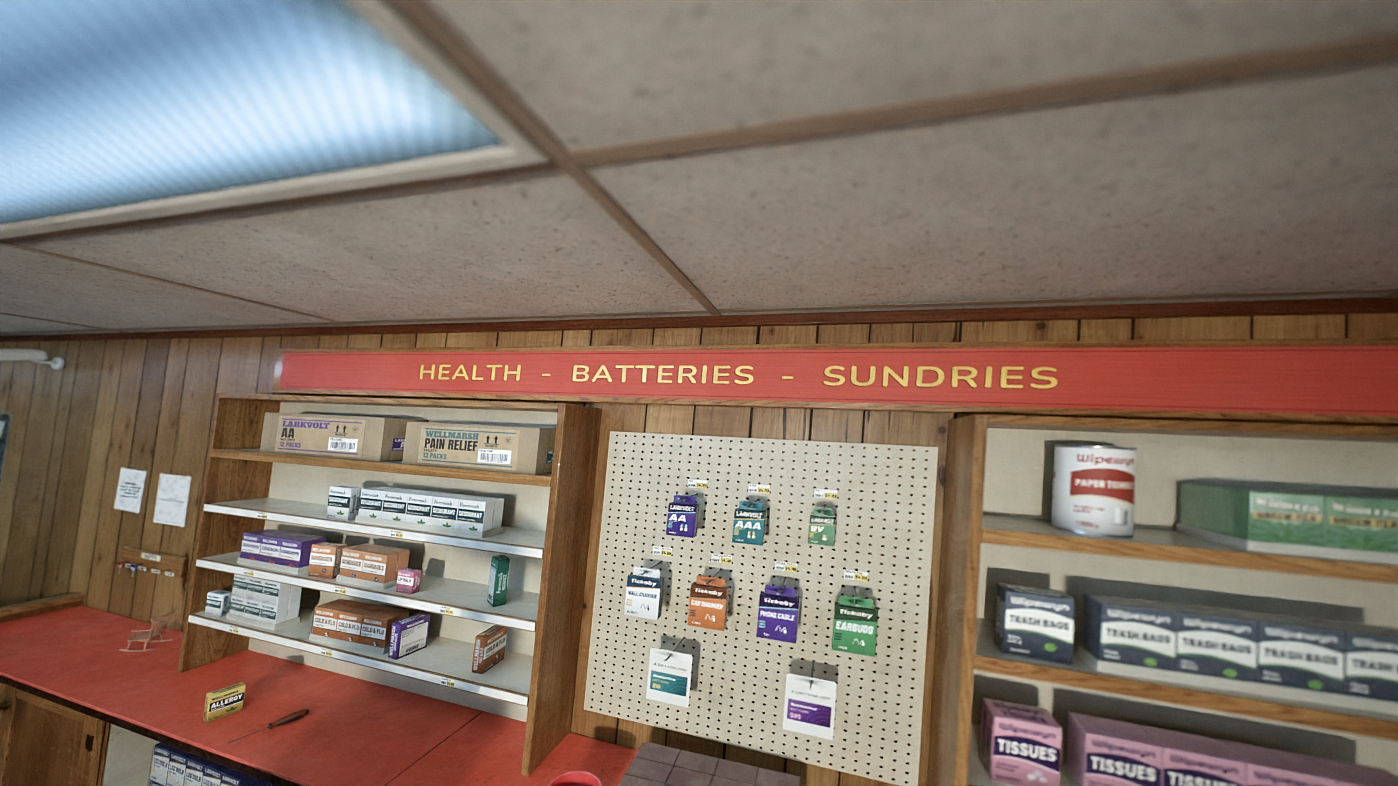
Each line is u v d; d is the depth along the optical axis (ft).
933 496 3.161
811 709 3.008
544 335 4.211
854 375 3.330
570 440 3.552
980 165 1.585
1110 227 1.977
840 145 1.513
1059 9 1.009
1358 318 2.668
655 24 1.094
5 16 1.137
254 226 2.387
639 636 3.681
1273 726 2.620
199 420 5.475
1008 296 2.926
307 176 1.828
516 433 3.605
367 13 1.064
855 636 2.932
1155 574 2.818
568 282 3.057
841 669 3.246
